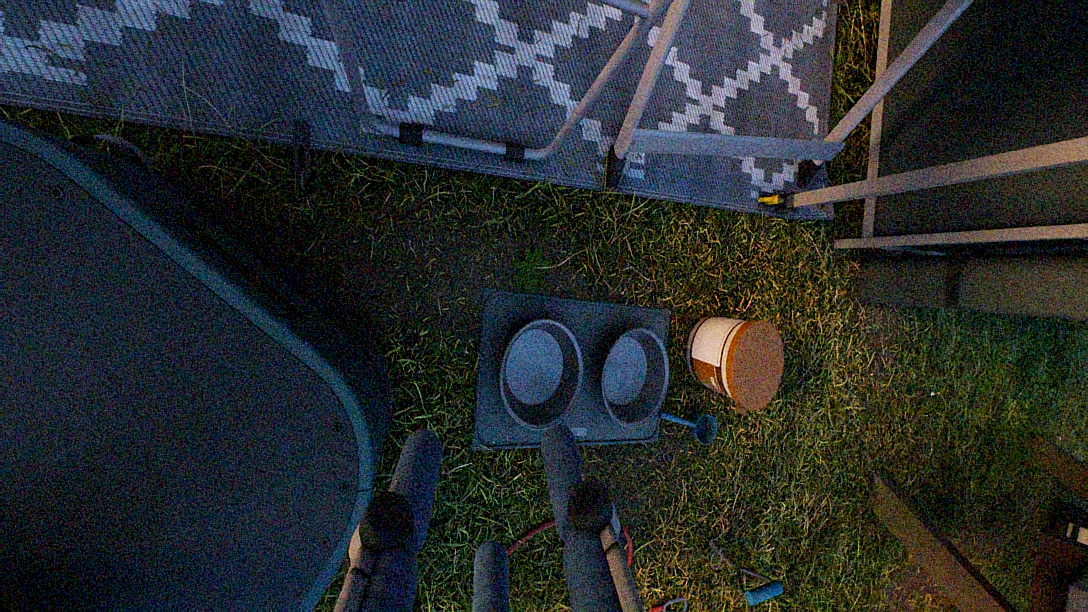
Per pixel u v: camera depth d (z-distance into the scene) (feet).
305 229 1.726
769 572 3.122
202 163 1.567
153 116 1.489
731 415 2.859
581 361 2.126
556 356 2.244
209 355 0.958
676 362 2.611
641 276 2.454
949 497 4.237
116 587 0.920
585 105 1.559
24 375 0.832
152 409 0.922
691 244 2.591
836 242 3.079
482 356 2.069
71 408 0.866
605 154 2.273
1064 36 1.982
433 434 0.452
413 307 1.931
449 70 1.906
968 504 4.414
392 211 1.863
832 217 2.943
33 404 0.841
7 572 0.844
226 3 1.550
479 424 2.101
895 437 3.713
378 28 1.767
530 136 2.086
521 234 2.125
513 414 2.000
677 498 2.714
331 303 1.520
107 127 1.452
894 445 3.754
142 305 0.901
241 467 1.002
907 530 3.370
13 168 0.802
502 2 1.974
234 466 0.995
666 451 2.638
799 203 2.661
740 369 2.234
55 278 0.840
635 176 2.362
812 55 2.882
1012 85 2.161
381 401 1.394
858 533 3.628
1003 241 2.412
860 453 3.513
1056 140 2.009
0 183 0.797
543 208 2.163
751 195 2.749
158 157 1.496
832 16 2.931
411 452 0.415
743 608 3.042
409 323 1.929
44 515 0.861
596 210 2.265
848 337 3.330
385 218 1.837
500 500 2.174
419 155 1.880
